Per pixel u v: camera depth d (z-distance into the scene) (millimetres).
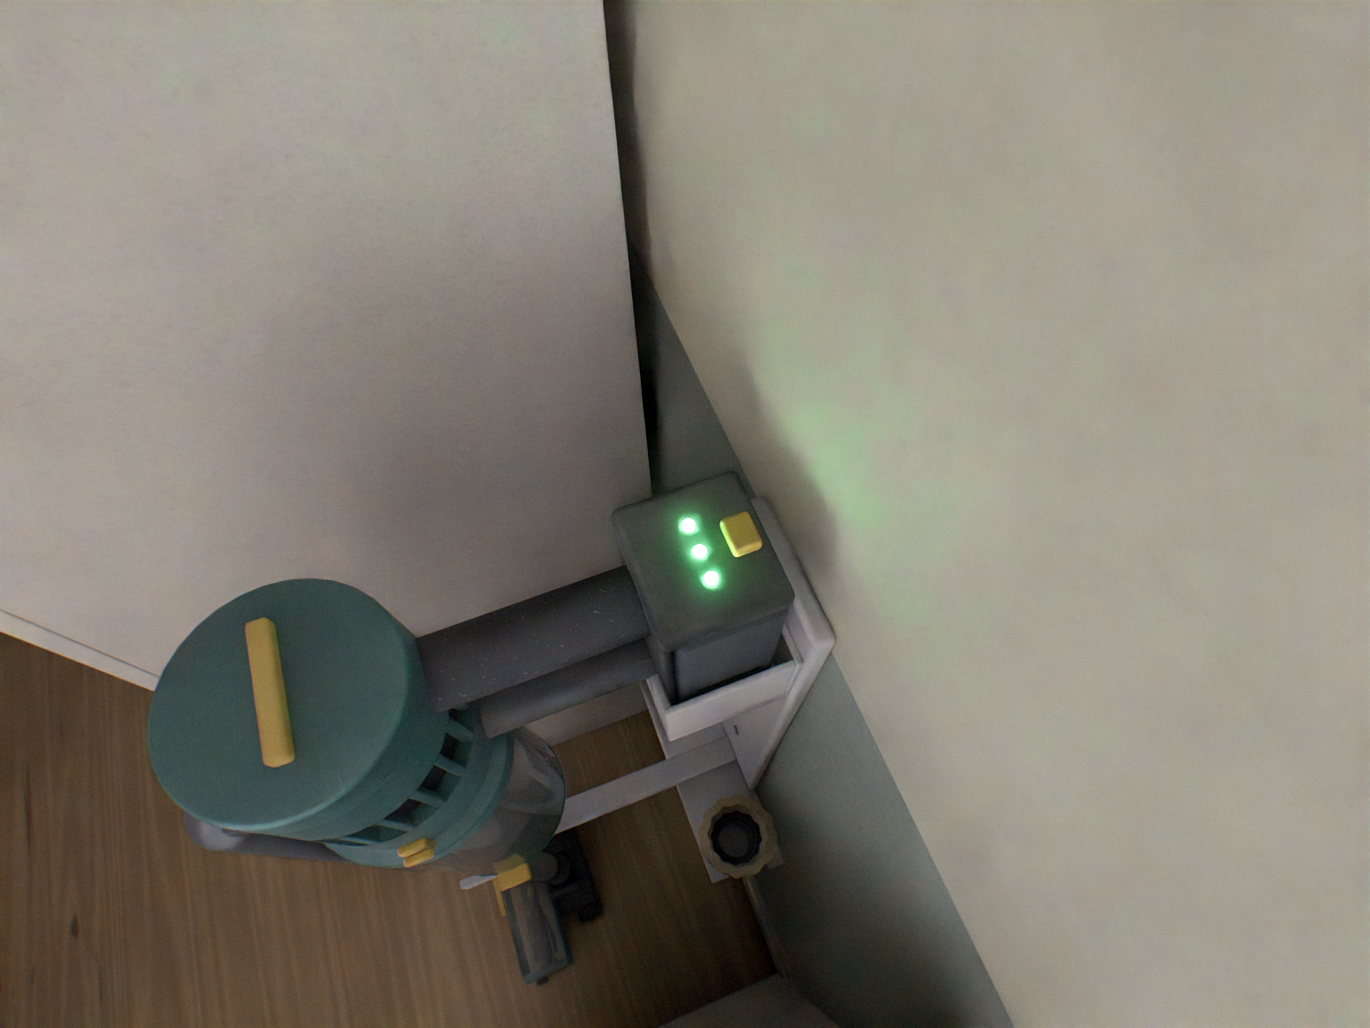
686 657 301
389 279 367
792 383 284
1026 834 223
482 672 289
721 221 299
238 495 459
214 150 289
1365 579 102
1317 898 128
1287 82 91
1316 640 112
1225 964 156
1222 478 118
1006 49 130
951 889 304
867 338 215
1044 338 145
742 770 731
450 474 520
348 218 332
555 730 1201
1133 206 117
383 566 590
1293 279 97
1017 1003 276
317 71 279
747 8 217
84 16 241
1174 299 115
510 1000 1120
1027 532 172
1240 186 100
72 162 275
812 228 224
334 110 292
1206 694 136
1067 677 176
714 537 297
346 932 1157
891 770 326
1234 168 100
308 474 466
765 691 378
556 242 385
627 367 492
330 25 268
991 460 176
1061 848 206
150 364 359
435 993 1123
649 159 368
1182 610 135
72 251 301
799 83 203
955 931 316
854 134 185
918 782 299
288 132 293
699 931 1162
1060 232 133
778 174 234
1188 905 161
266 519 488
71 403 361
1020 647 192
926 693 260
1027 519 170
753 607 285
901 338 197
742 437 376
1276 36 90
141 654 570
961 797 262
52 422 366
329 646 269
